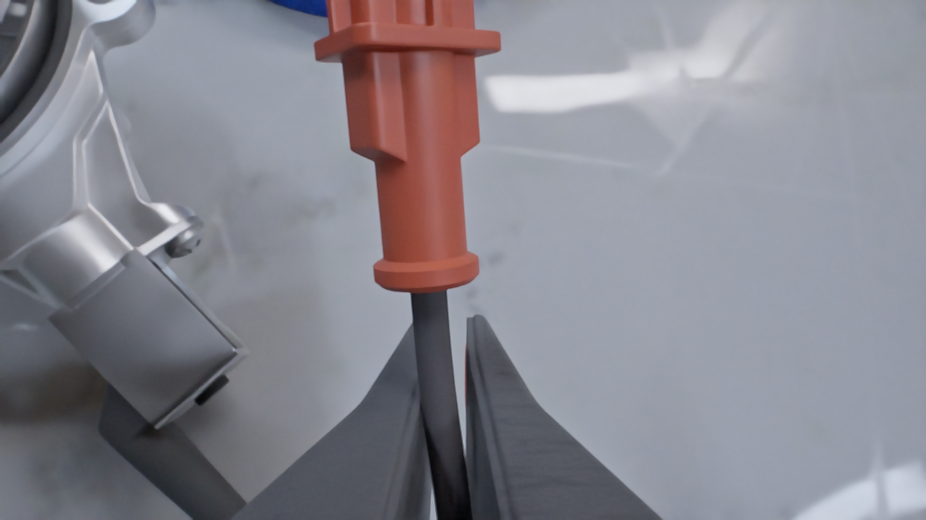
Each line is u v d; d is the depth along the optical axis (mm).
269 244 159
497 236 167
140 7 121
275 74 172
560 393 158
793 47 197
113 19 118
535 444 62
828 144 189
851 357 171
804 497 159
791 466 161
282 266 158
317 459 59
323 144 168
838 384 168
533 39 185
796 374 168
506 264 166
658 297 168
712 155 182
